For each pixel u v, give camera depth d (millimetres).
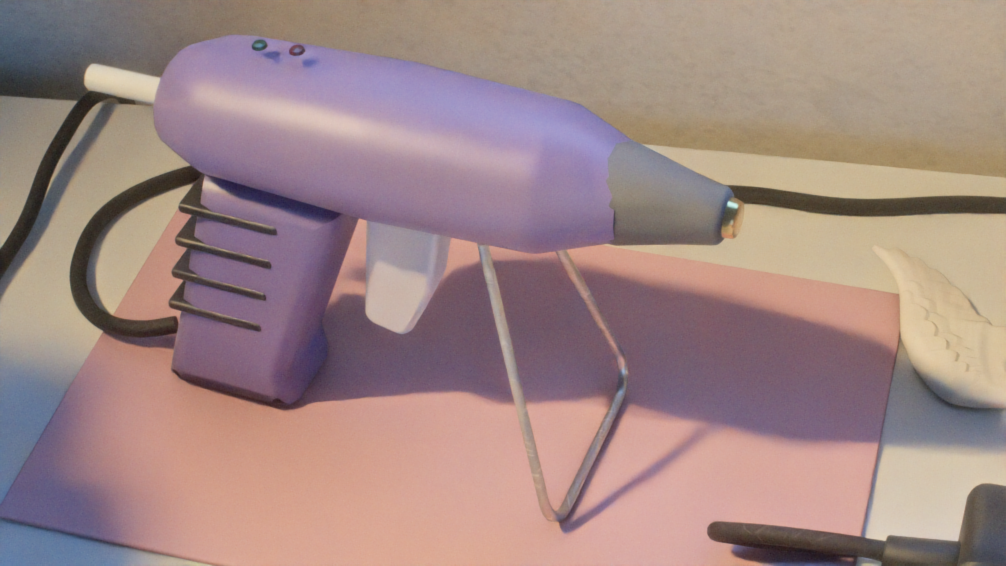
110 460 496
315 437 504
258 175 441
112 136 598
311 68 438
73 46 635
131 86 459
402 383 519
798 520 486
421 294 471
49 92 651
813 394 518
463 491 491
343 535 480
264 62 441
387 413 510
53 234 564
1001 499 452
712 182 426
